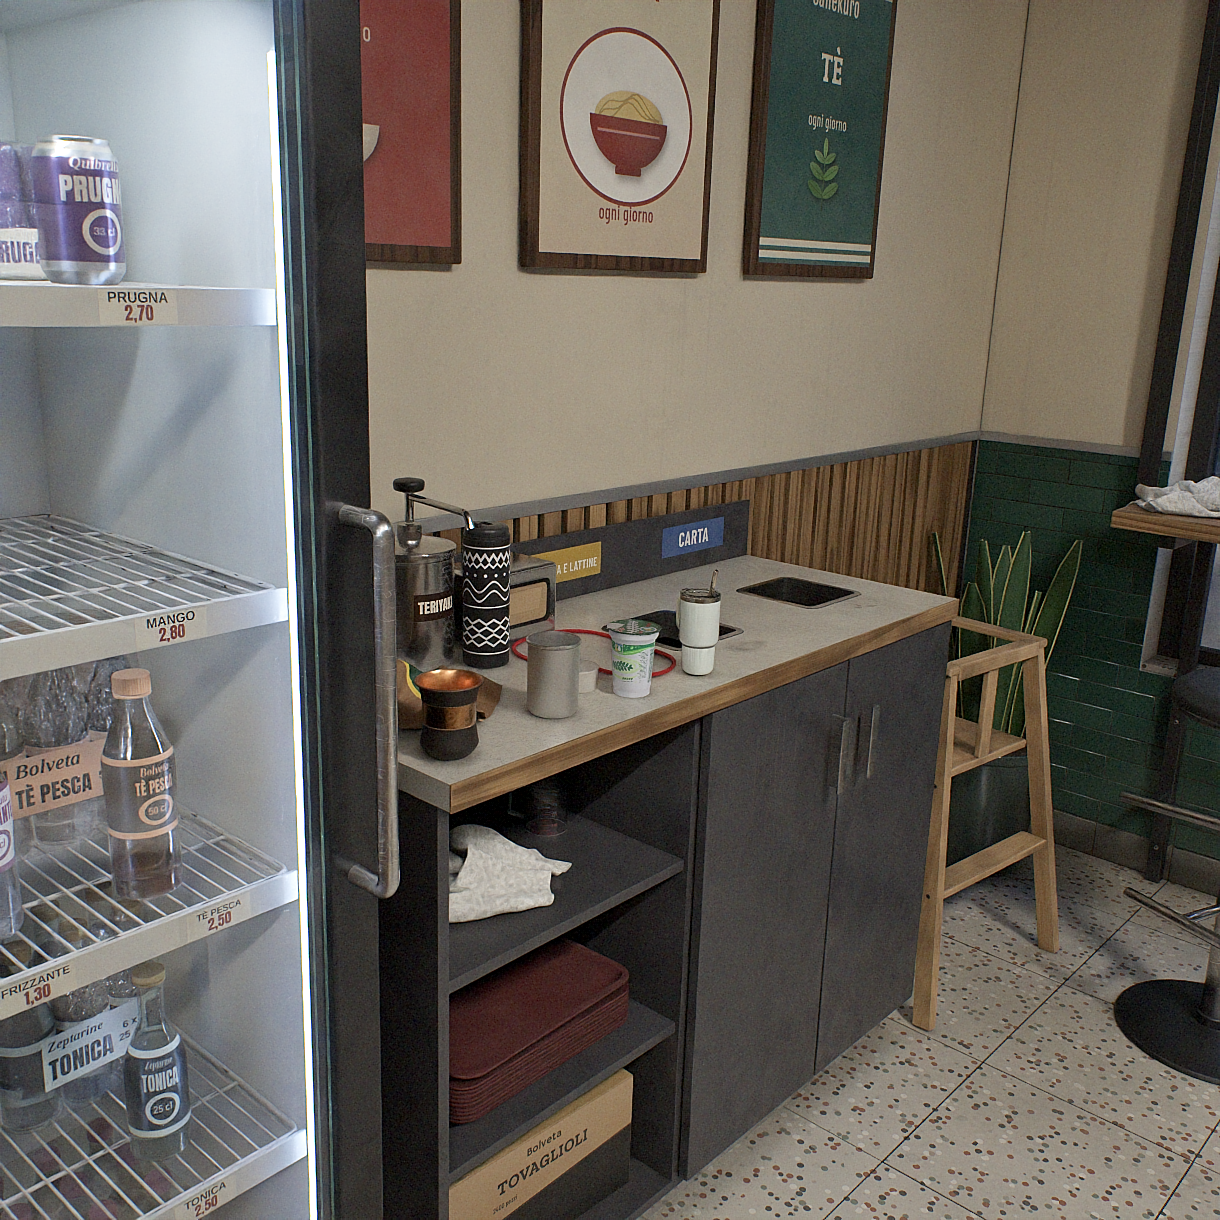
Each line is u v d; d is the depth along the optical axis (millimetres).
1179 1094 2402
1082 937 2965
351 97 1005
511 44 1917
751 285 2498
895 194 2836
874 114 2658
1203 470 3139
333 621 1096
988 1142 2248
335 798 1138
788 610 2197
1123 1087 2416
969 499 3454
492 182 1942
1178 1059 2487
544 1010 1820
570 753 1553
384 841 1119
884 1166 2178
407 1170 1612
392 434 1893
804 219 2543
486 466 2052
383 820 1114
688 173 2245
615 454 2289
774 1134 2248
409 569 1743
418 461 1942
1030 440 3303
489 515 2071
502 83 1919
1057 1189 2139
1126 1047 2543
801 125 2471
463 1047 1728
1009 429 3343
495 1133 1668
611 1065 1819
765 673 1859
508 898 1673
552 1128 1823
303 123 986
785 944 2082
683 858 1855
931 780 2392
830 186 2589
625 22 2052
